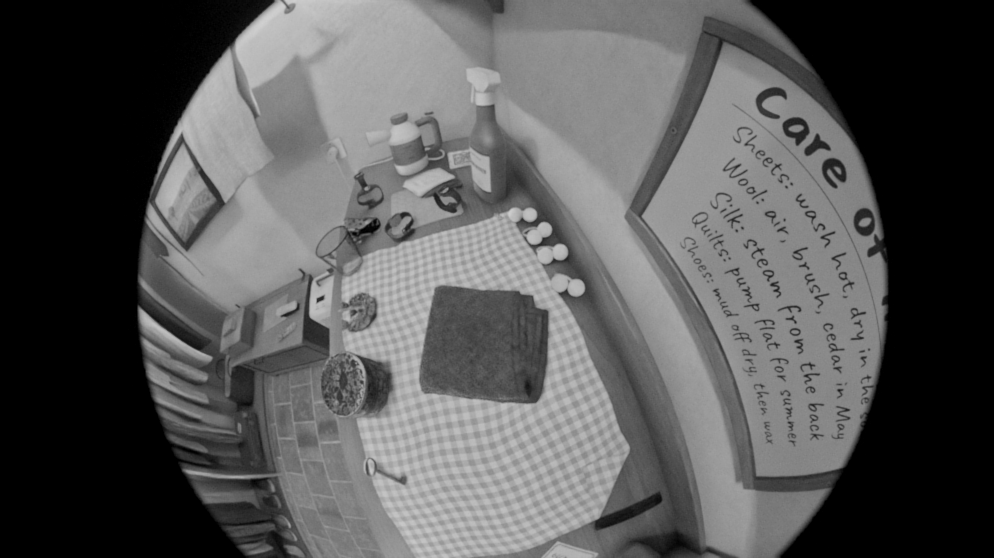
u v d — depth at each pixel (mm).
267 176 414
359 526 609
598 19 124
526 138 488
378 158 630
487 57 443
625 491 228
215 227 343
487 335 314
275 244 655
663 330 259
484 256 418
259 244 592
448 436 271
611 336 341
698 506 147
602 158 274
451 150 625
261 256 643
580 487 237
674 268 203
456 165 564
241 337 580
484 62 457
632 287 306
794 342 76
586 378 317
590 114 252
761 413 103
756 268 111
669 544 152
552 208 420
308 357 919
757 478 78
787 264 80
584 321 363
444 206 476
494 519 211
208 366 509
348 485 746
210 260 402
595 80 205
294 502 540
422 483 232
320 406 955
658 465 244
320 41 165
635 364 289
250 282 696
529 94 381
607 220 318
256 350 653
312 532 447
